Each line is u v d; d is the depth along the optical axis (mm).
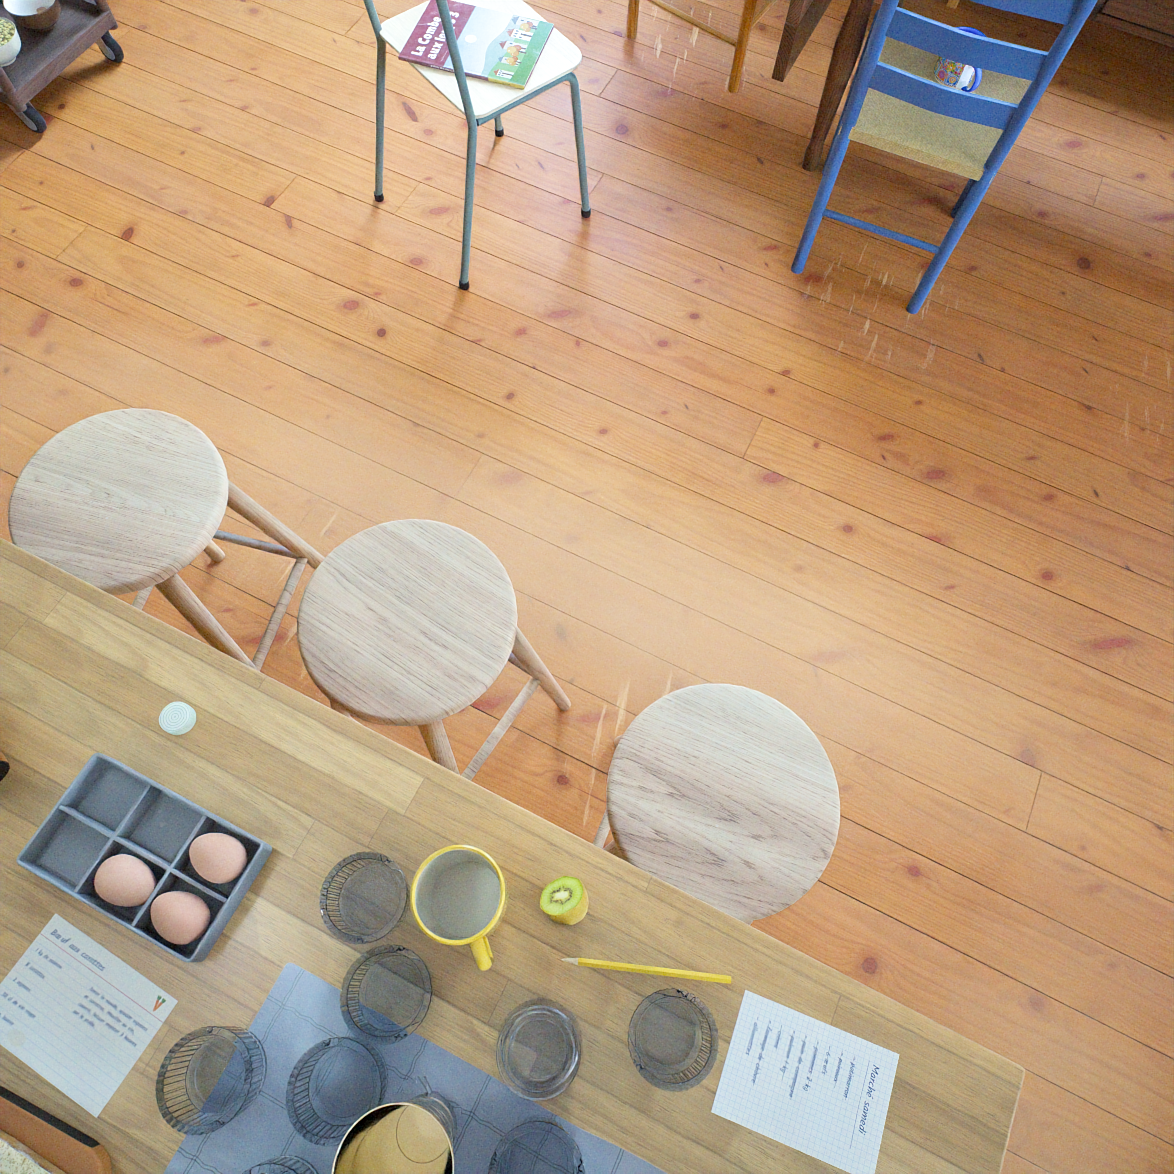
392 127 2487
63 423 2052
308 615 1193
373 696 1151
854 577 1964
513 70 1922
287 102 2513
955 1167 746
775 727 1154
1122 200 2476
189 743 868
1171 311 2316
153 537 1233
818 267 2332
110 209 2324
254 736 873
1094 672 1892
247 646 1846
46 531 1230
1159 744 1832
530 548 1964
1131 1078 1577
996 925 1675
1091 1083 1572
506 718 1536
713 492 2040
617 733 1800
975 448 2116
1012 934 1669
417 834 841
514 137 2489
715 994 794
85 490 1261
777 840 1096
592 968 799
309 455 2041
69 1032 762
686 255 2333
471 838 841
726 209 2406
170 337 2163
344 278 2258
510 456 2059
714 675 1858
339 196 2373
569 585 1931
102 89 2507
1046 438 2136
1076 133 2582
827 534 2006
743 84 2614
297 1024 771
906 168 2496
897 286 2316
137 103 2489
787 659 1879
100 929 797
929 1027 789
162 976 783
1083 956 1658
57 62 2351
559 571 1944
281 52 2597
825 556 1983
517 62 1933
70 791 817
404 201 2375
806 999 795
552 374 2159
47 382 2096
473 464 2047
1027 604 1953
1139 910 1696
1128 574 1992
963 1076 774
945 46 1649
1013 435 2136
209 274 2248
